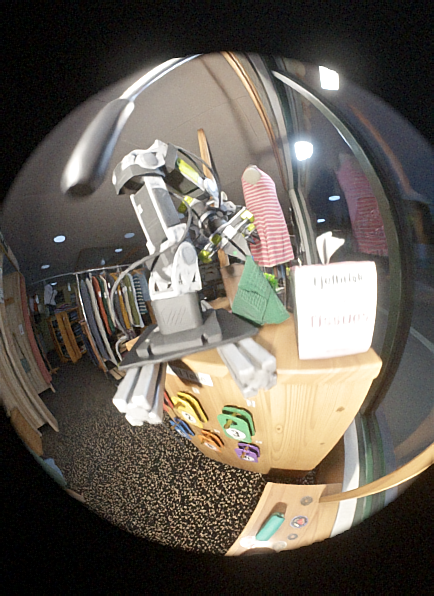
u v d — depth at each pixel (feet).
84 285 3.096
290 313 1.230
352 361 0.452
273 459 0.898
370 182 0.512
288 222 11.426
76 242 4.888
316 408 0.560
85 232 4.659
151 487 0.789
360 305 0.442
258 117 1.590
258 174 2.490
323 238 0.616
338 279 0.455
